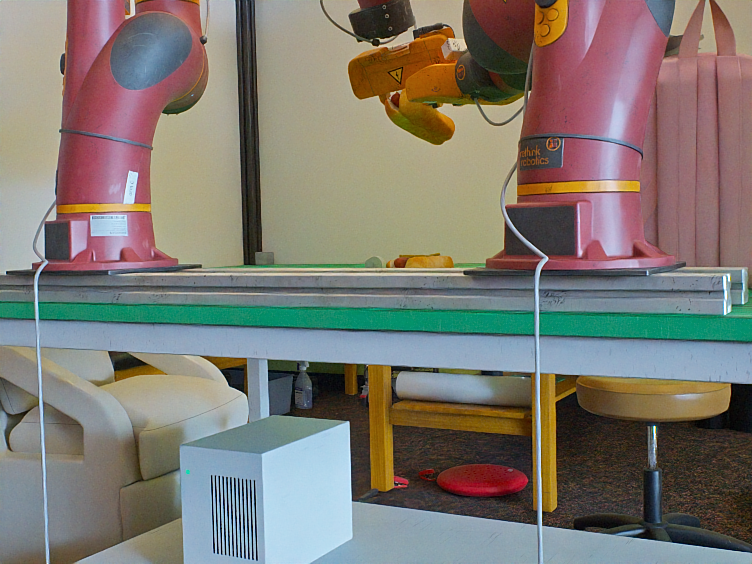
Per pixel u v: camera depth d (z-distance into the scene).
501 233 2.415
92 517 2.580
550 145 1.037
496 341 1.058
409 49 1.624
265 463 1.977
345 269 1.296
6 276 1.420
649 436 2.594
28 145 2.065
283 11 2.680
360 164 2.594
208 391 2.956
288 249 2.720
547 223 1.035
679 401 2.398
